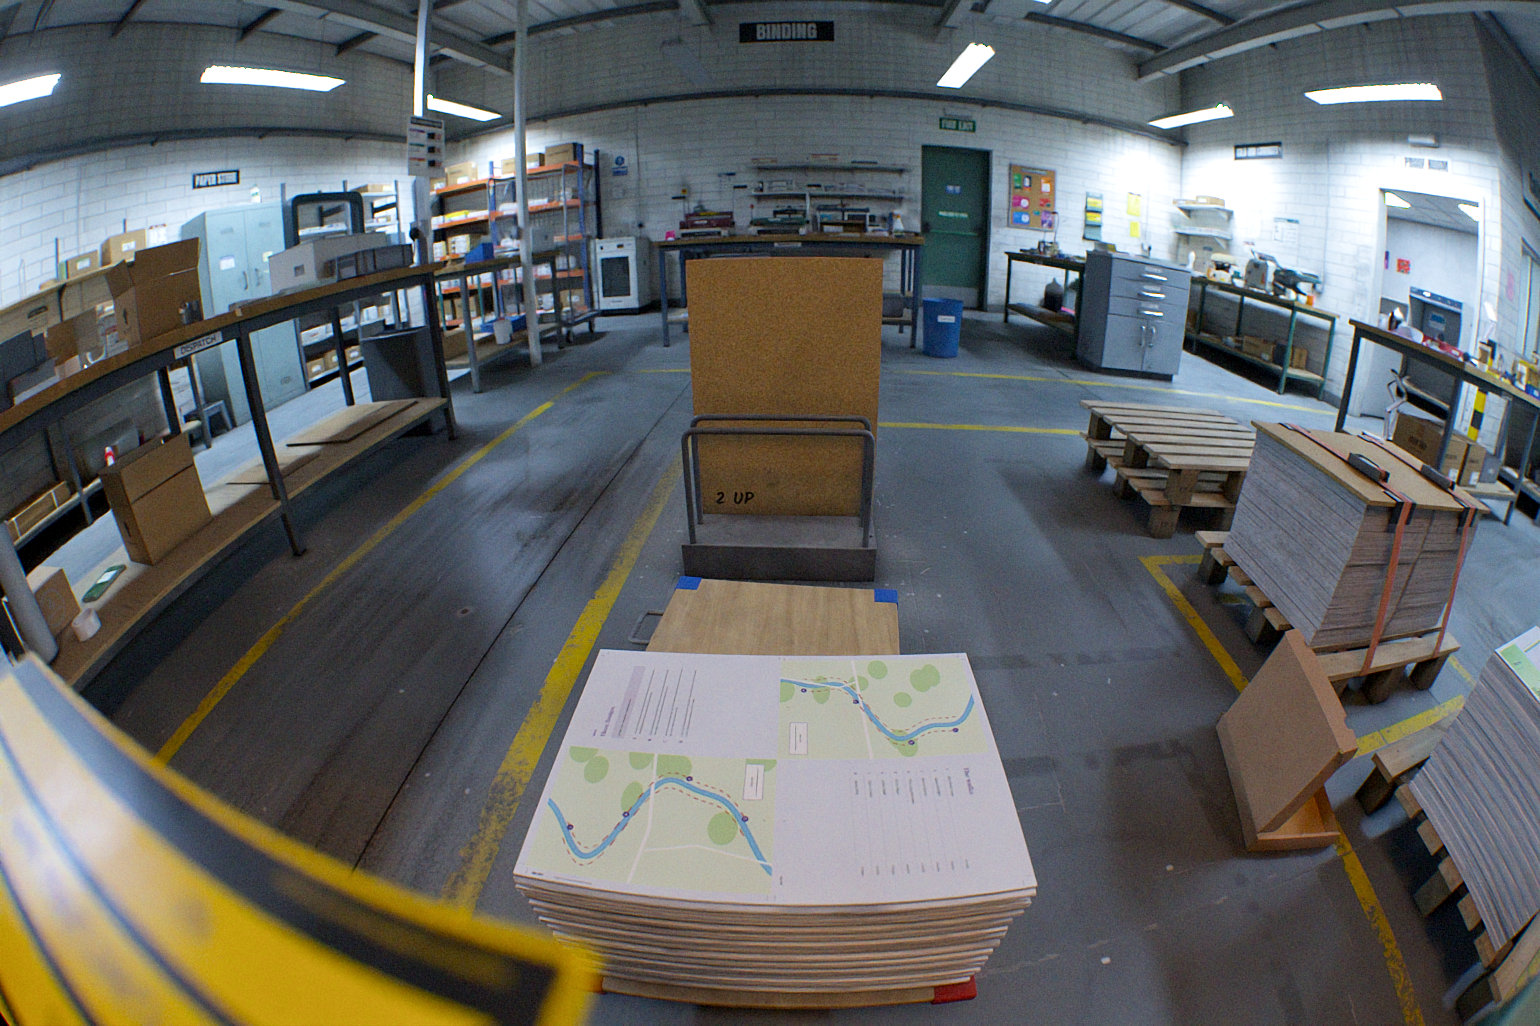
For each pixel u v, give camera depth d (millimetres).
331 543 1664
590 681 638
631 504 1928
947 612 1373
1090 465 2197
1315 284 3647
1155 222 5990
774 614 1180
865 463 1480
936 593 1448
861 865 430
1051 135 5687
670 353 4248
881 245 4069
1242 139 4230
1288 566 1028
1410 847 499
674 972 488
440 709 1045
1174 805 795
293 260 1720
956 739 555
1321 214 3359
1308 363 3965
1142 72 5016
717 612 1187
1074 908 662
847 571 1492
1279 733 717
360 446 1924
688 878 418
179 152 2228
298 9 2175
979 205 6332
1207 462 1524
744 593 1248
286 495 1505
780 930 412
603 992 496
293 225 1662
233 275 2990
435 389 2690
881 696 619
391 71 4643
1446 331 3901
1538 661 309
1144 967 541
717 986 502
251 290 3231
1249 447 1680
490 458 2356
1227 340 4588
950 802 484
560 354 4458
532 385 3533
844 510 1611
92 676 648
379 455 2460
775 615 1177
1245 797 734
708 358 1447
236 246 2944
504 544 1681
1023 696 1099
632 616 1371
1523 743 264
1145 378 3829
